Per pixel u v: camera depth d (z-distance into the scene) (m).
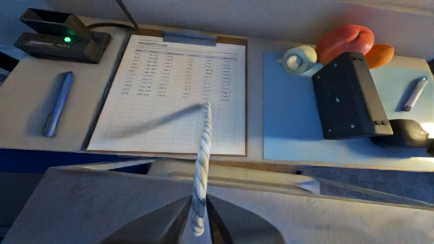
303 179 0.813
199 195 0.105
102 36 0.245
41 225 0.244
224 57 0.266
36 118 0.200
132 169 0.857
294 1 0.224
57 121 0.197
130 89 0.225
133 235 0.051
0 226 0.708
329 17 0.246
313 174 1.044
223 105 0.231
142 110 0.215
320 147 0.225
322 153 0.222
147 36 0.265
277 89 0.255
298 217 0.288
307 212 0.293
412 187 1.085
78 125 0.202
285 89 0.257
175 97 0.228
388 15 0.236
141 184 0.280
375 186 1.059
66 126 0.200
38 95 0.211
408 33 0.267
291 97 0.252
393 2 0.229
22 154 0.827
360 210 0.304
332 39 0.229
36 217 0.247
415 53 0.314
